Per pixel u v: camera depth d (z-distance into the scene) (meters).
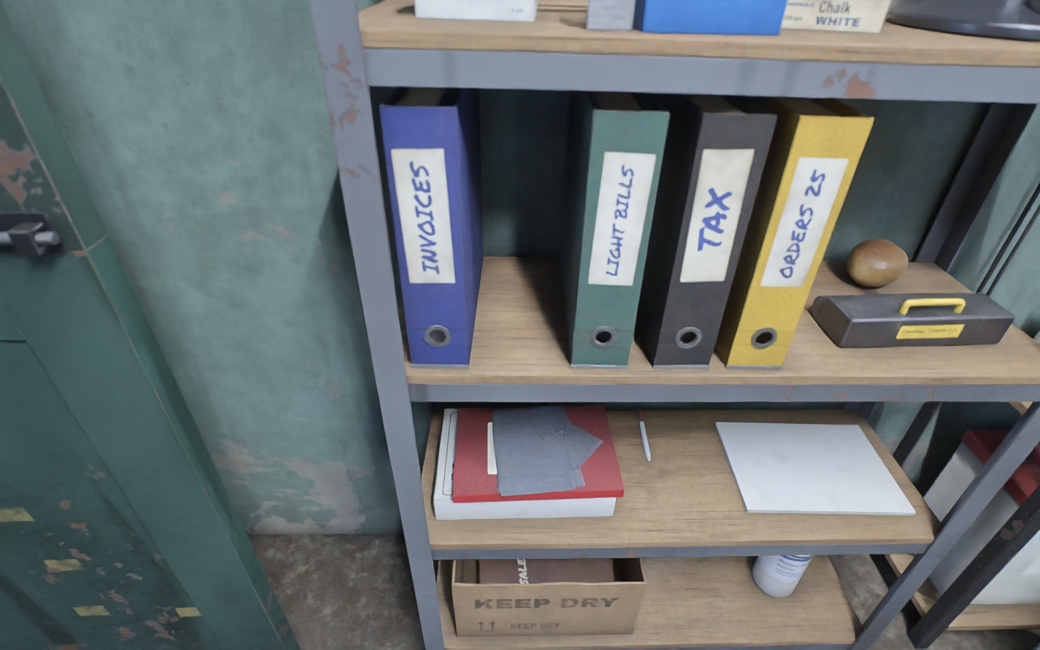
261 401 1.127
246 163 0.842
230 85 0.776
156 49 0.747
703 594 1.192
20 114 0.465
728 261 0.608
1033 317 1.060
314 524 1.372
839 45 0.471
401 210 0.562
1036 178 0.893
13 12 0.717
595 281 0.618
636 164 0.540
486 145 0.837
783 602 1.181
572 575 1.150
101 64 0.756
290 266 0.948
